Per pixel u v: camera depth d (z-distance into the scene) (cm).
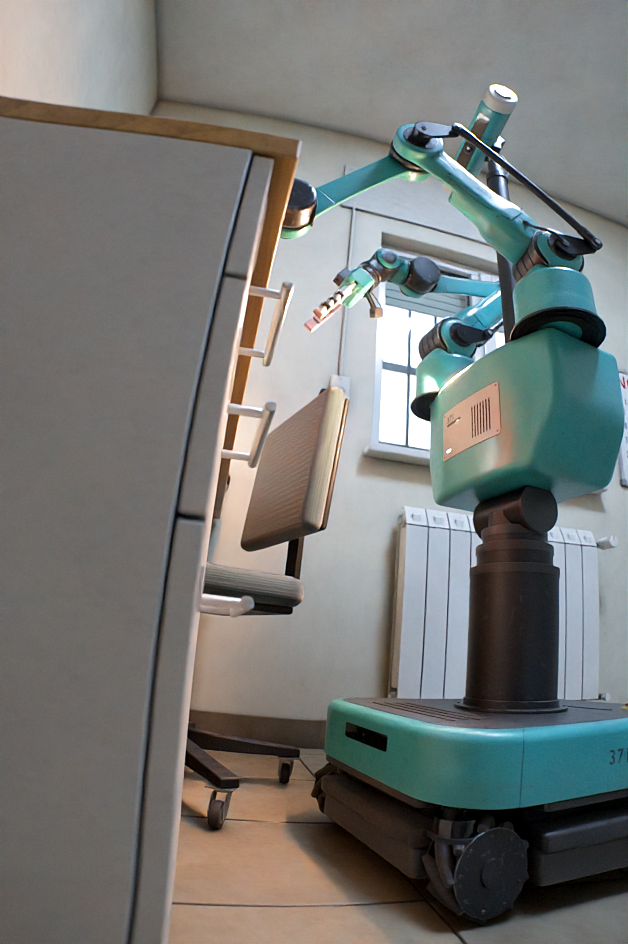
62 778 24.7
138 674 27.4
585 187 261.3
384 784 67.4
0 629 26.2
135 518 29.9
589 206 274.0
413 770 61.9
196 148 39.4
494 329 122.4
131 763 25.8
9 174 34.8
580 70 197.8
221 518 177.2
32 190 34.9
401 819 62.3
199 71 215.5
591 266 260.4
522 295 88.9
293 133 240.6
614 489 218.6
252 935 46.9
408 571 173.6
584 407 83.9
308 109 235.9
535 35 186.6
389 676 170.3
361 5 182.9
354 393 202.5
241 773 118.9
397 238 234.7
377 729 72.3
